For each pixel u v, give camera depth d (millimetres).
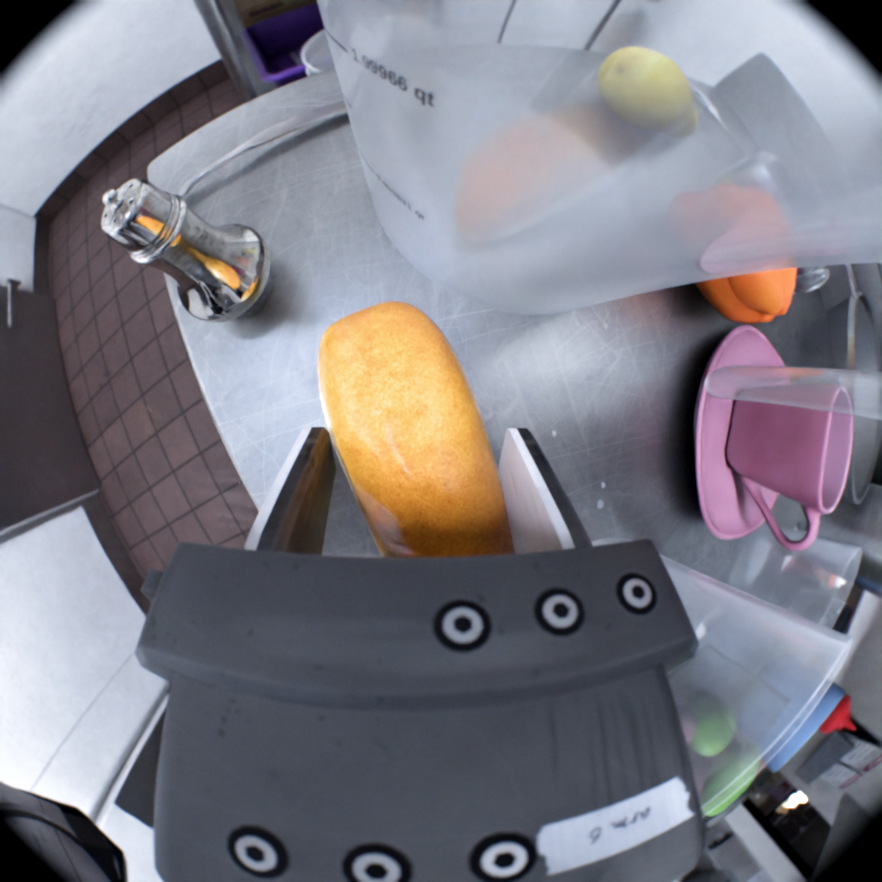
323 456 100
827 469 119
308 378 142
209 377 135
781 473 122
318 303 137
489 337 149
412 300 142
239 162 116
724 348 150
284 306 135
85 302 777
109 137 507
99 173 634
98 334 820
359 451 99
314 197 127
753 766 103
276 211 126
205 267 84
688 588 196
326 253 134
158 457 944
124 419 899
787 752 122
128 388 885
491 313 148
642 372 162
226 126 108
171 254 65
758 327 172
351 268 136
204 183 115
